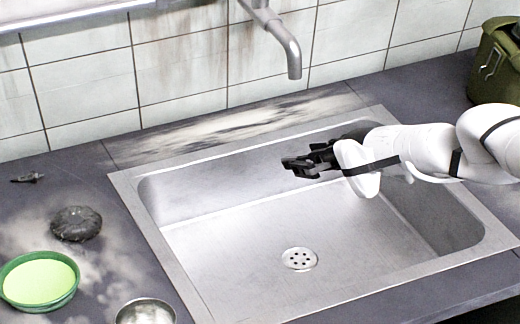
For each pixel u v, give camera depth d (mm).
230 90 1465
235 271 1427
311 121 1480
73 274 1197
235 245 1469
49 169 1378
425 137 1002
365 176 1052
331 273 1430
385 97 1532
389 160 1035
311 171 1119
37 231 1282
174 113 1454
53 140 1391
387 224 1513
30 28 1162
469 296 1215
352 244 1477
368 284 1221
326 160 1126
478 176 956
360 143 1081
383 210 1537
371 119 1484
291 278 1420
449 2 1512
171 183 1413
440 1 1500
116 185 1352
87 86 1326
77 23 1223
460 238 1383
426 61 1612
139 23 1268
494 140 886
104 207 1321
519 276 1244
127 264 1240
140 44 1301
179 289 1206
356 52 1518
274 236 1486
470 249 1274
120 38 1276
